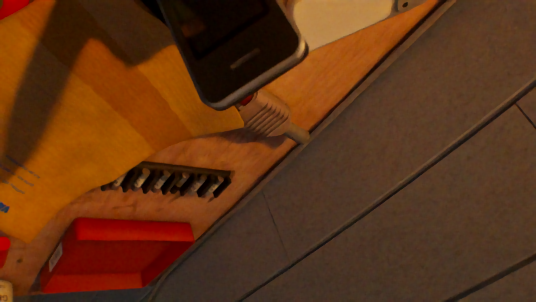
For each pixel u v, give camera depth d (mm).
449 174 383
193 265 716
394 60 433
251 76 152
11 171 356
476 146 366
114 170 411
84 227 488
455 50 392
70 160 388
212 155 487
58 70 298
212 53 160
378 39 413
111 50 302
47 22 261
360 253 452
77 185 413
